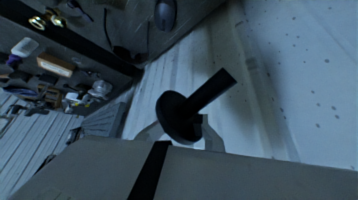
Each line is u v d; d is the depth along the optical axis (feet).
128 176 0.190
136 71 2.481
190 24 0.977
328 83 0.397
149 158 0.202
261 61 0.581
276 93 0.494
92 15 0.989
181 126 0.328
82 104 2.536
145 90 1.659
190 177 0.168
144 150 0.231
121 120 1.667
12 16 1.070
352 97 0.349
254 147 0.478
